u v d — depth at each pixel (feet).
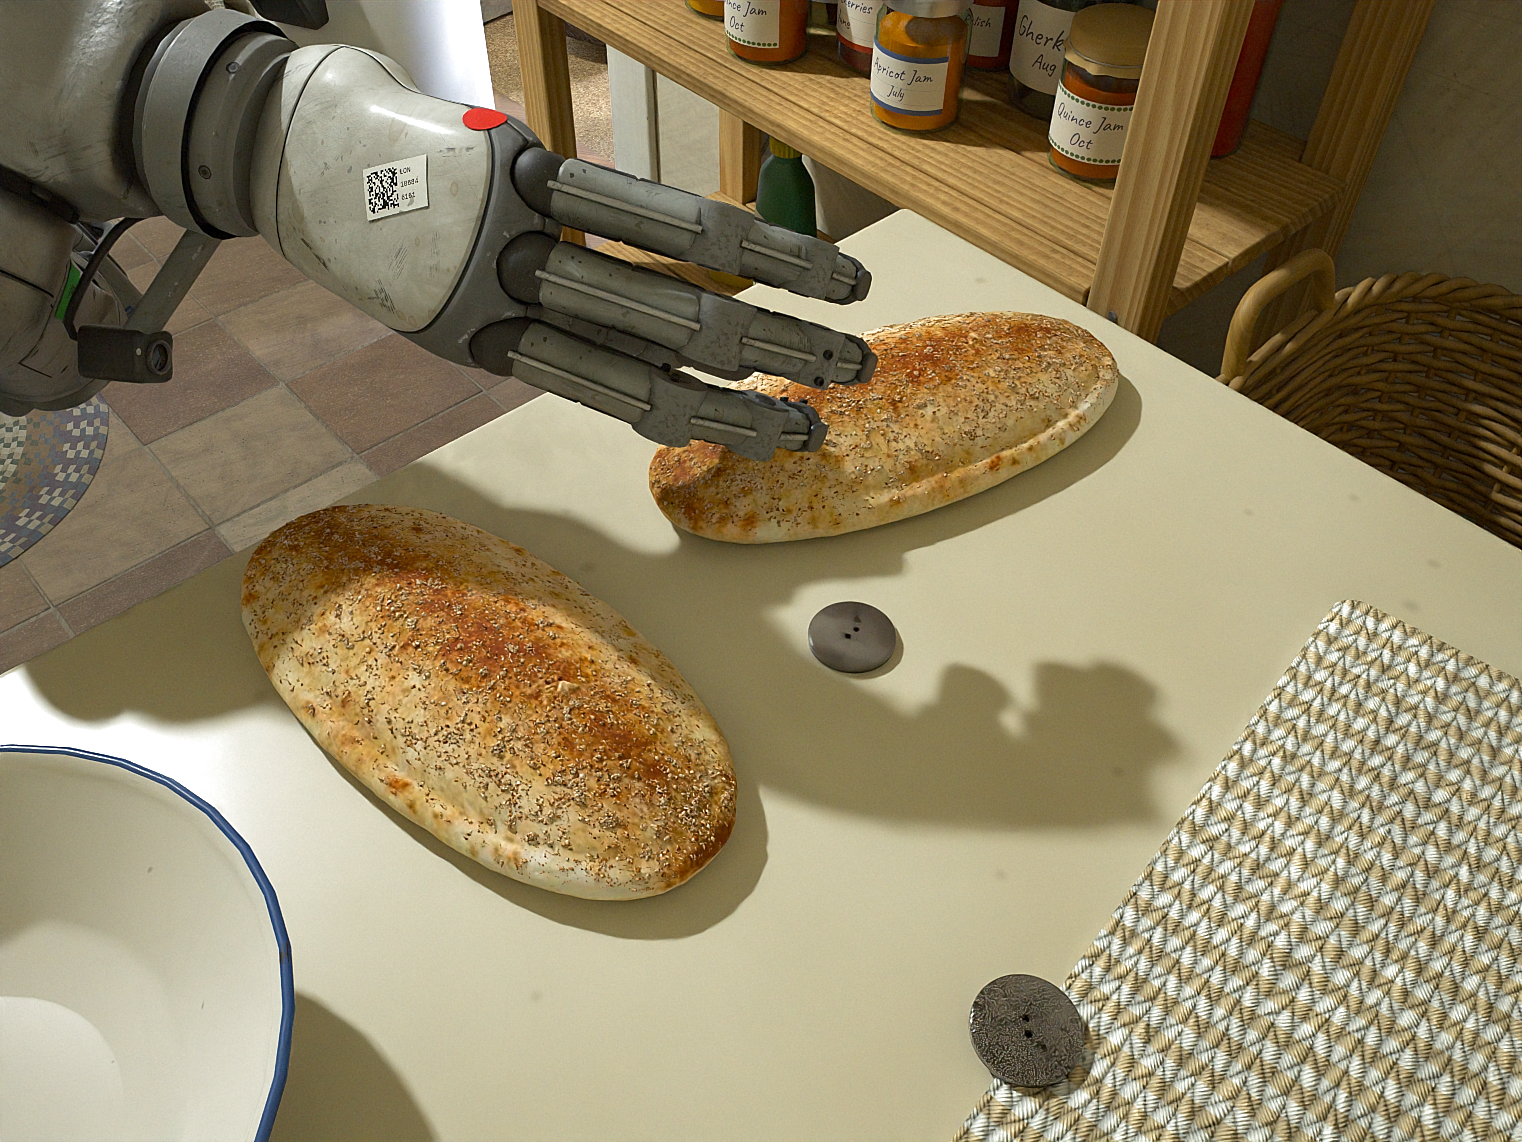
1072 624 1.371
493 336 1.147
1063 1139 0.996
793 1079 1.039
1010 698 1.303
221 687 1.304
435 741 1.175
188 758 1.245
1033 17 3.340
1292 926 1.120
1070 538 1.458
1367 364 3.067
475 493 1.500
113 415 5.866
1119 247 2.845
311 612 1.277
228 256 6.729
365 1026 1.066
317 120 1.191
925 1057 1.053
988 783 1.234
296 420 5.847
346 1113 1.018
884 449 1.450
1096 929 1.131
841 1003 1.083
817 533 1.422
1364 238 3.532
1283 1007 1.070
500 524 1.466
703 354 1.129
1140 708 1.296
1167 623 1.373
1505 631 1.370
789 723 1.280
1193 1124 1.005
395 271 1.163
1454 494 3.191
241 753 1.250
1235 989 1.080
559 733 1.160
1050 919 1.137
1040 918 1.138
